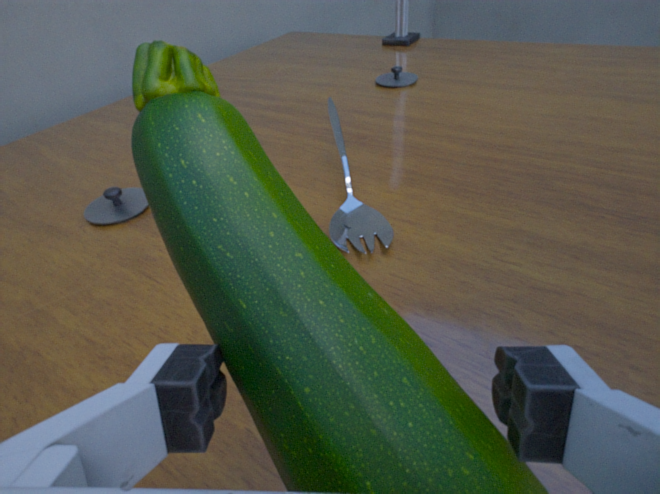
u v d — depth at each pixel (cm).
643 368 24.3
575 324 27.1
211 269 9.3
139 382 8.3
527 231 34.8
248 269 9.1
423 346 9.5
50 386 27.1
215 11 95.2
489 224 36.0
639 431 6.7
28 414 25.7
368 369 8.3
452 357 26.0
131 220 42.0
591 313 27.6
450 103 58.1
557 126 49.4
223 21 97.8
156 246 38.1
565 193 38.6
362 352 8.4
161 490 5.0
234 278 9.1
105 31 77.0
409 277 31.9
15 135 70.1
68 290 34.4
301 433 8.2
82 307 32.7
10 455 6.5
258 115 61.5
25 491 5.1
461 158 45.6
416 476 7.4
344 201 41.1
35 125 72.0
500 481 7.7
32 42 68.4
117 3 77.4
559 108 53.3
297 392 8.2
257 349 8.7
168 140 9.9
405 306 29.6
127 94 83.8
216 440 23.2
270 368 8.6
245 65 83.7
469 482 7.6
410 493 7.4
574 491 19.7
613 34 163.1
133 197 44.5
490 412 23.0
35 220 43.7
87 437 7.2
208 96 10.7
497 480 7.7
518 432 8.2
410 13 174.9
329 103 47.6
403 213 38.5
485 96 58.9
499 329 27.3
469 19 187.7
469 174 42.8
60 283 35.2
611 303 28.1
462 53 75.9
